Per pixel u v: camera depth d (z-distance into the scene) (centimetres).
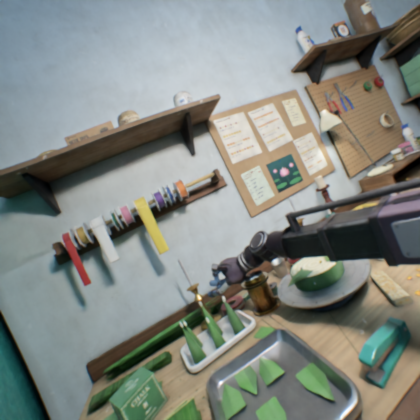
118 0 98.1
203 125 102.2
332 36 137.7
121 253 85.5
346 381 35.1
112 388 64.1
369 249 36.9
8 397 62.2
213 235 97.1
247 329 63.7
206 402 46.7
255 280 70.7
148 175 92.4
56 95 85.3
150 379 51.0
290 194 109.8
